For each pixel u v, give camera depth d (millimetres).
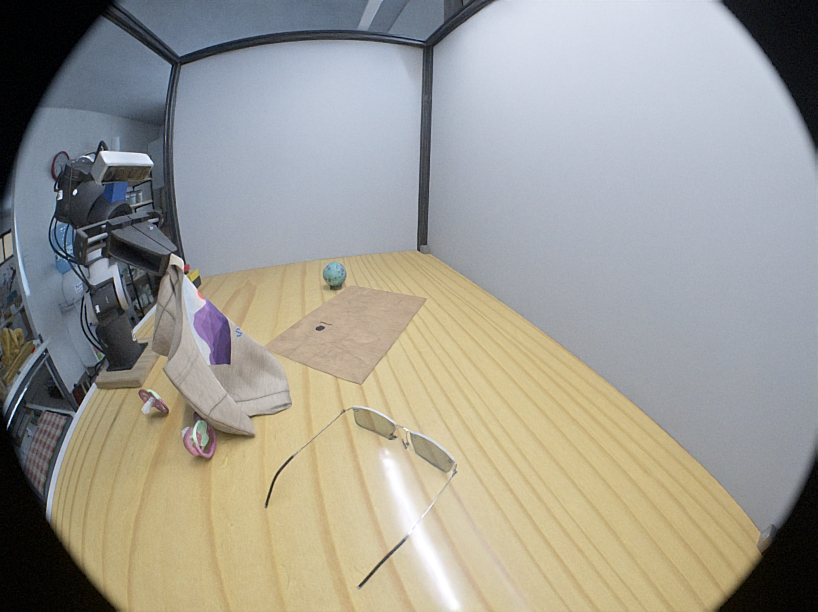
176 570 71
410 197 899
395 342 450
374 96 692
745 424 107
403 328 487
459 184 694
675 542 91
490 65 442
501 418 301
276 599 94
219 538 128
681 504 129
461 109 600
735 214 124
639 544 114
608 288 335
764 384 91
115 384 236
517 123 436
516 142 456
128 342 279
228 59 436
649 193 238
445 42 565
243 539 138
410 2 894
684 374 216
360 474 230
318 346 426
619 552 117
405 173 854
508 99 435
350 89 655
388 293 626
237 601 76
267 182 698
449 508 198
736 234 129
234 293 612
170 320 192
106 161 90
